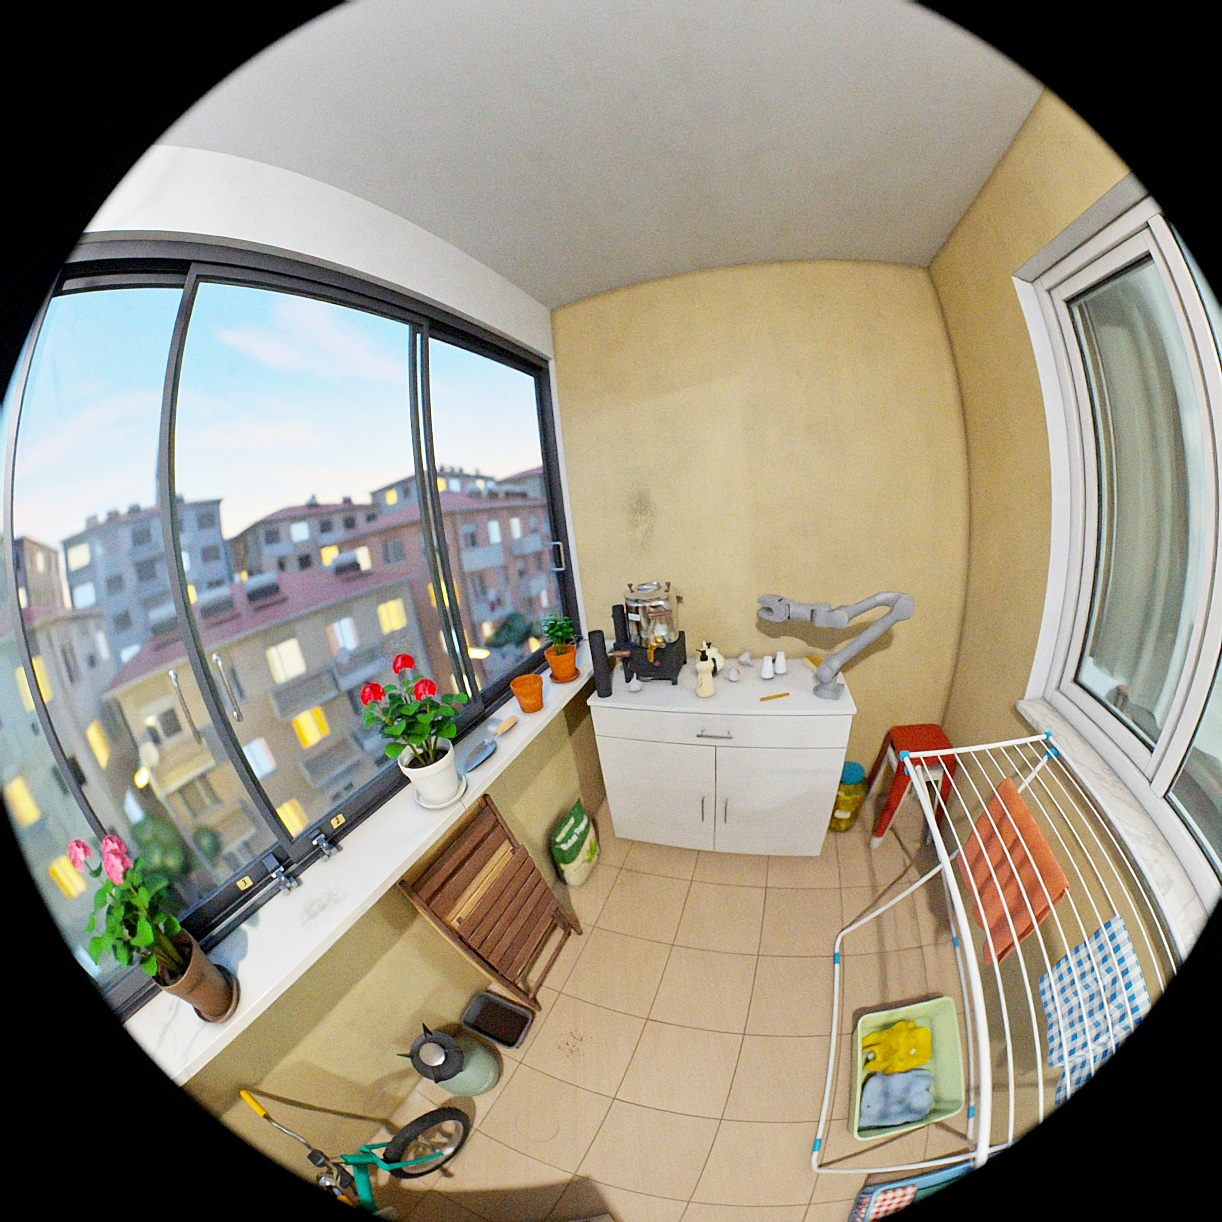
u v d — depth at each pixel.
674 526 1.548
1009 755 0.765
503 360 1.271
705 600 1.591
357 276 0.552
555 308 1.420
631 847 1.573
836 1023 0.550
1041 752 0.596
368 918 0.549
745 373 1.274
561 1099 0.418
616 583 1.706
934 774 1.106
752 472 1.383
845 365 1.128
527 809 1.261
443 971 0.693
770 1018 0.657
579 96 0.299
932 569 1.220
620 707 1.363
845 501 1.288
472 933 0.687
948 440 1.056
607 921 1.171
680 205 0.765
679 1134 0.283
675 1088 0.458
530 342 1.311
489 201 0.636
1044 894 0.240
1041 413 0.536
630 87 0.280
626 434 1.502
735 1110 0.342
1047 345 0.436
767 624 1.528
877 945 0.793
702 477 1.454
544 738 1.416
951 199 0.393
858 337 1.069
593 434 1.547
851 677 1.457
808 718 1.130
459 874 0.782
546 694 1.296
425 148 0.349
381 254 0.572
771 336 1.191
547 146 0.461
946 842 1.042
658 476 1.511
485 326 1.063
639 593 1.436
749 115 0.346
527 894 0.917
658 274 1.214
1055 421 0.508
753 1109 0.332
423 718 0.671
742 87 0.252
